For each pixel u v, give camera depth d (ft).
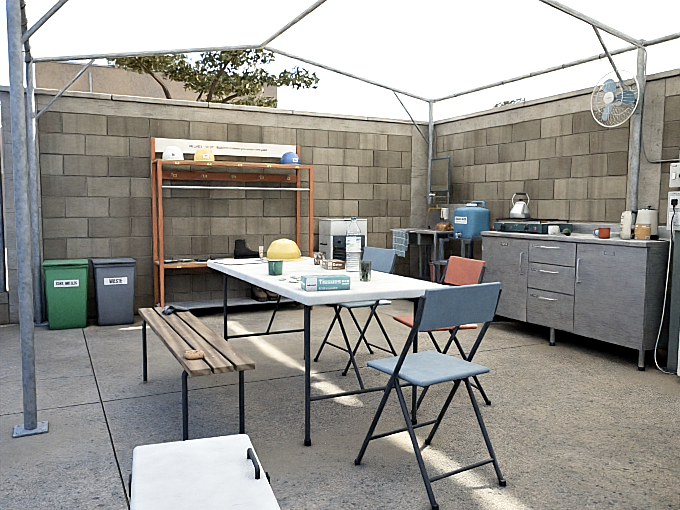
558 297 15.328
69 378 12.523
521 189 19.868
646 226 13.424
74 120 18.427
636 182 15.560
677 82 14.854
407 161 23.967
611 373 13.148
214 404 10.943
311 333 17.057
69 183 18.510
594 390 11.921
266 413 10.486
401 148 23.791
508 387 12.080
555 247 15.362
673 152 15.010
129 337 16.408
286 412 10.542
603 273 14.054
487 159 21.360
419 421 10.142
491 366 13.657
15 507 7.199
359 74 22.133
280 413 10.490
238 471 5.593
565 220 16.647
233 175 20.477
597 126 17.053
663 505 7.342
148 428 9.753
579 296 14.717
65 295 17.344
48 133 18.141
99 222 18.985
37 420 10.088
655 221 13.829
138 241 19.572
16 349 14.988
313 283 8.710
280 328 17.723
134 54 18.606
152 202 19.343
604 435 9.576
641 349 13.215
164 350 14.969
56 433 9.521
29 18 13.744
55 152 18.263
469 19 15.529
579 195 17.707
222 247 20.850
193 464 5.738
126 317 18.191
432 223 23.452
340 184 22.707
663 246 13.222
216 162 18.965
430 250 24.244
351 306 12.885
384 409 10.728
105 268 17.741
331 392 11.685
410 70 20.336
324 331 17.339
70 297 17.407
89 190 18.781
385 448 9.005
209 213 20.547
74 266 17.329
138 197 19.474
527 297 16.329
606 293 13.997
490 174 21.237
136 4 13.389
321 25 17.748
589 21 14.260
